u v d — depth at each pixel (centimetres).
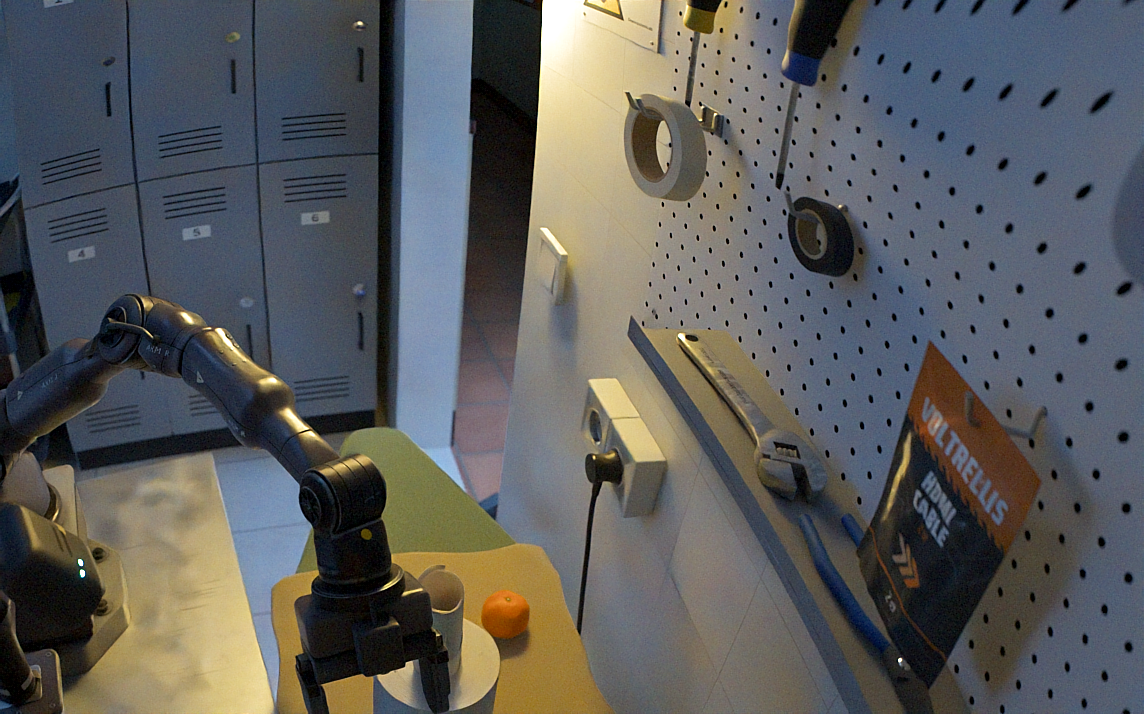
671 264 79.5
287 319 237.8
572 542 132.0
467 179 201.7
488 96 505.6
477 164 418.8
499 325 316.0
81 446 257.6
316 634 68.4
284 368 250.8
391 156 206.0
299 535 251.1
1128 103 28.7
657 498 100.6
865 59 39.4
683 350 70.0
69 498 113.6
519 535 158.5
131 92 170.2
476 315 319.9
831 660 50.9
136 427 256.8
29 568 51.8
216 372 71.5
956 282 39.4
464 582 122.6
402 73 174.6
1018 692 42.9
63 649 115.4
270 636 230.3
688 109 58.9
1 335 219.3
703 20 50.7
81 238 203.2
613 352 104.5
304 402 261.8
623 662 119.1
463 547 126.5
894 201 42.3
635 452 96.2
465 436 276.7
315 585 70.1
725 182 64.1
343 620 68.5
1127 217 24.5
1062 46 30.5
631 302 96.1
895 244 44.4
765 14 46.5
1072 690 36.9
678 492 94.9
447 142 192.0
